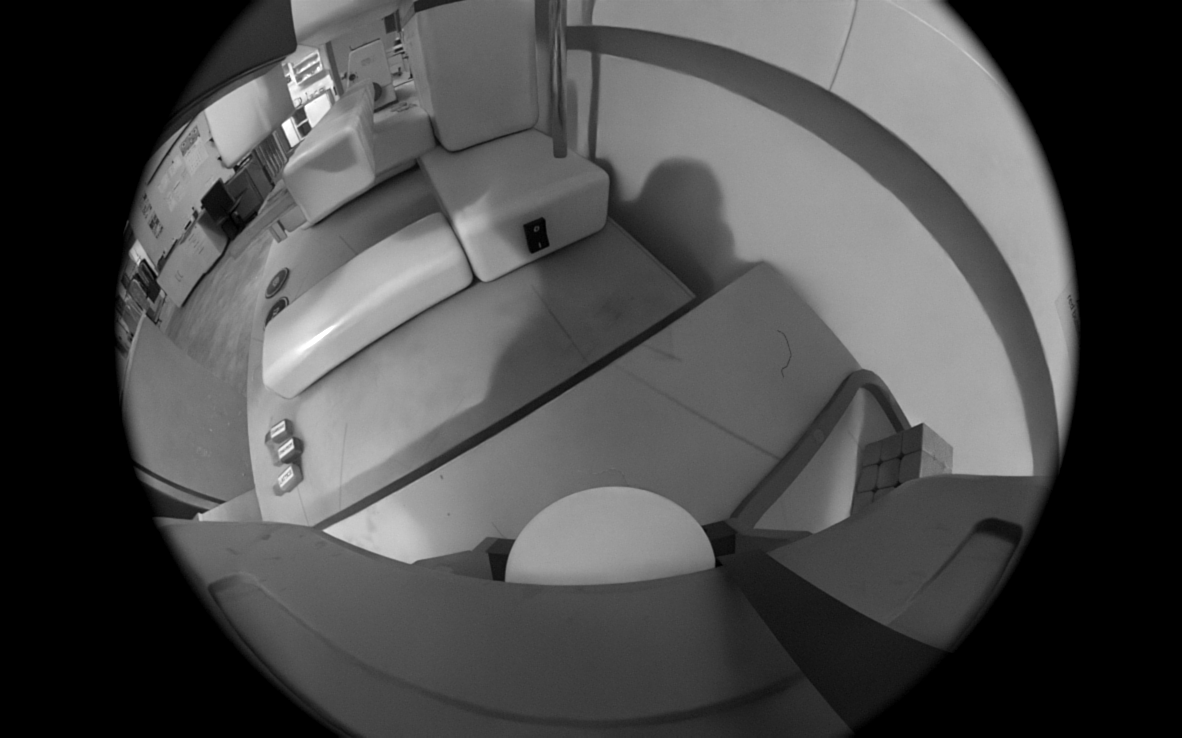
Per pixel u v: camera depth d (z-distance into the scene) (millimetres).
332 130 90
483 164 286
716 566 51
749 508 120
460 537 115
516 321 298
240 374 845
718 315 191
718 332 184
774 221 256
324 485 188
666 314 311
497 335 289
